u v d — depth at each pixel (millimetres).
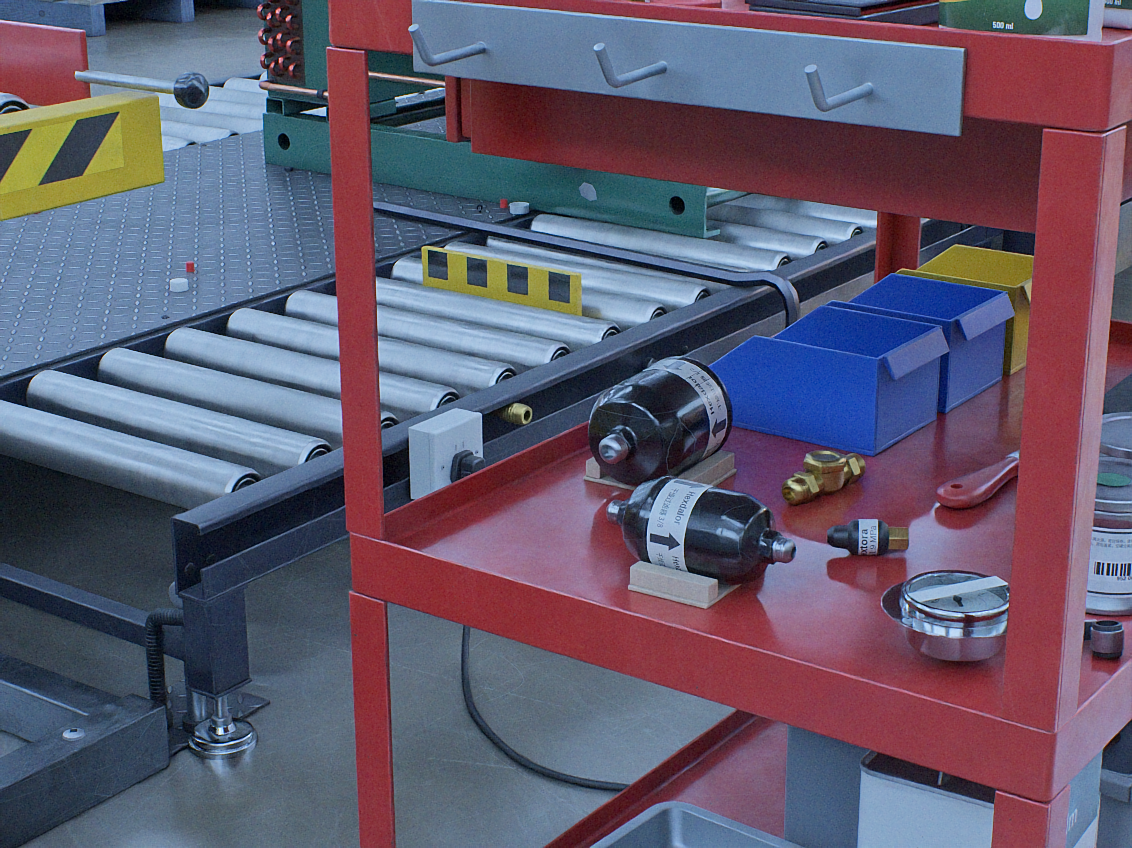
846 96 981
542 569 1298
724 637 1200
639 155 1210
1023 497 1016
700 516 1243
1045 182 965
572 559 1313
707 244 3063
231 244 3072
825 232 3182
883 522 1313
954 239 3343
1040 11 1009
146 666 2312
